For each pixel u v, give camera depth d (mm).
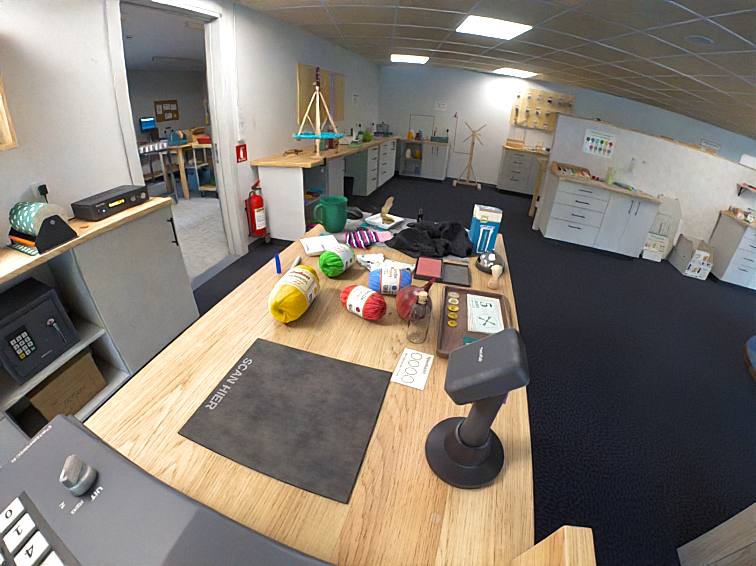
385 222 1078
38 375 954
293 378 486
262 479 340
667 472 1080
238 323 601
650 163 3003
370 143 4117
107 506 150
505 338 289
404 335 595
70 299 1268
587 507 1014
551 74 4015
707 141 4043
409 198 4825
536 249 3353
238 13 1957
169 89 5784
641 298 2513
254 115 2563
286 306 569
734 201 2735
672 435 1252
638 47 1861
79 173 1265
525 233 3788
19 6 700
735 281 2737
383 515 312
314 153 3097
